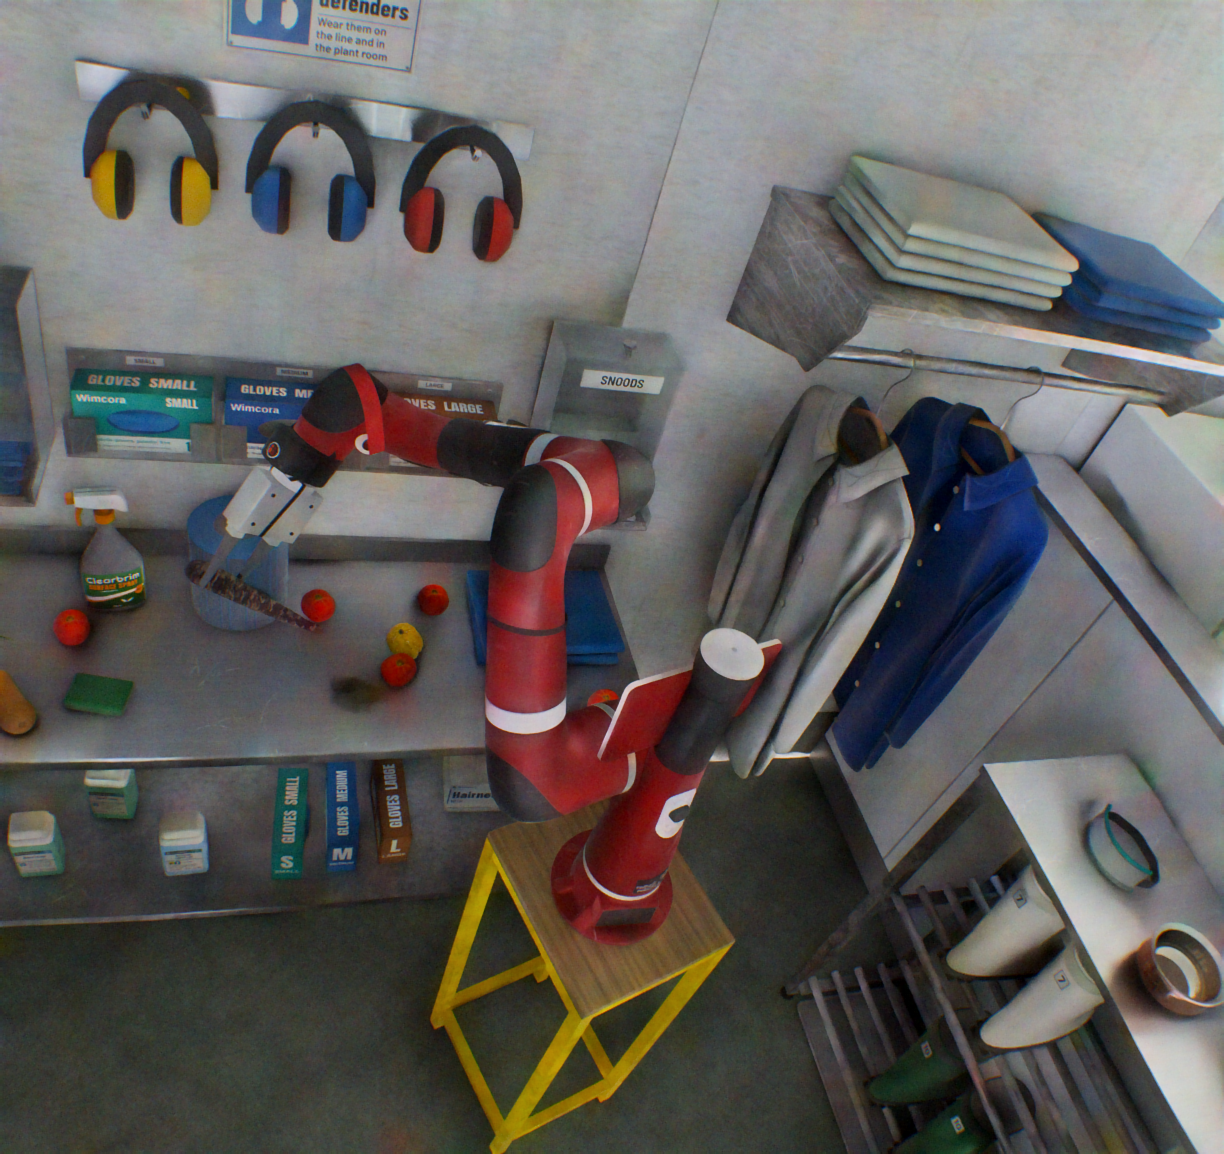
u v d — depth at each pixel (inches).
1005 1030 68.41
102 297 56.21
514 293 63.04
